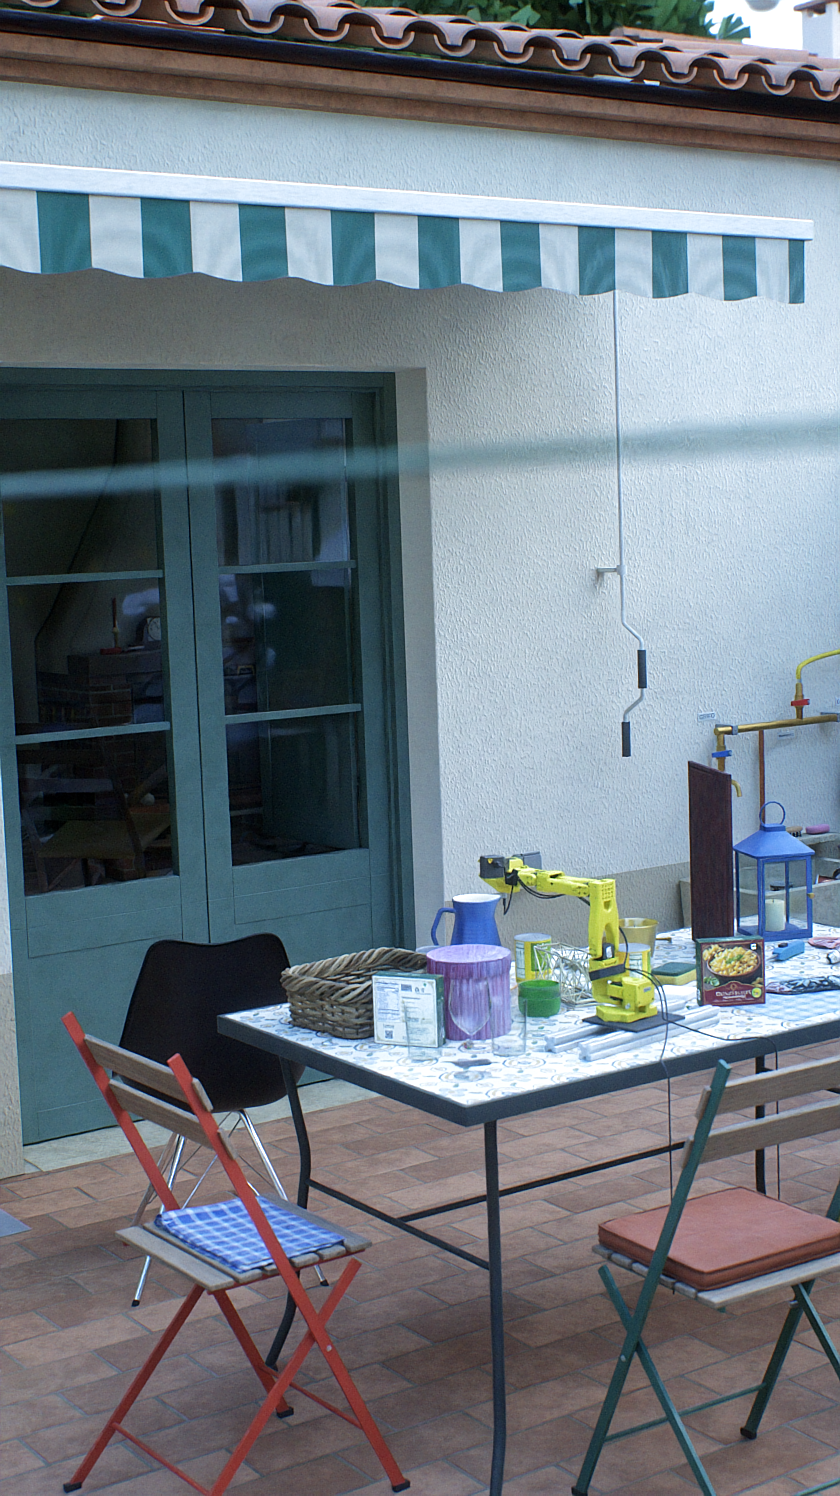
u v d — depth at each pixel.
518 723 6.346
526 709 6.360
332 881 6.243
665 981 4.189
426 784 6.254
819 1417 3.867
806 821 7.087
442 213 4.829
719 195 6.659
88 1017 5.812
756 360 6.802
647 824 6.675
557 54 5.947
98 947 5.814
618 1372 3.452
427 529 6.125
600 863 6.574
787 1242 3.403
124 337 5.499
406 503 6.204
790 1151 5.463
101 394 5.695
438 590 6.139
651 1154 4.196
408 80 5.798
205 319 5.633
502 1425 3.564
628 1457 3.731
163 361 5.570
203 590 5.920
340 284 4.695
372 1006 3.855
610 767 6.569
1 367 5.477
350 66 5.762
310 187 4.622
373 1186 5.299
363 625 6.240
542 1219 5.005
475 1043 3.800
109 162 5.438
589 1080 3.540
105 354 5.471
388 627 6.266
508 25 6.290
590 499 6.445
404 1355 4.220
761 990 4.013
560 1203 5.117
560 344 6.334
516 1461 3.732
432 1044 3.777
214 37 6.057
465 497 6.171
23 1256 4.879
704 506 6.718
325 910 6.239
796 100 7.401
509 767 6.338
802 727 7.044
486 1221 5.005
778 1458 3.706
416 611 6.213
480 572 6.223
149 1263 4.575
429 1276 4.657
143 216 4.403
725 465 6.757
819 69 7.028
